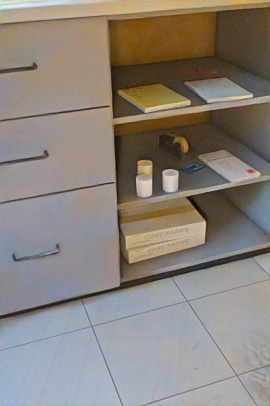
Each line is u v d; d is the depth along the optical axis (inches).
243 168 65.37
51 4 44.16
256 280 67.63
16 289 58.12
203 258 67.25
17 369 55.02
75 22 45.85
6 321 61.80
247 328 59.73
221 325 60.29
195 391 51.88
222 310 62.60
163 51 73.93
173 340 58.29
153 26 71.57
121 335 59.21
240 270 69.65
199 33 74.50
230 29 70.91
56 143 50.99
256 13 64.04
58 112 49.88
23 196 52.61
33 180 52.11
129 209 71.25
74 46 46.87
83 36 46.71
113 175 55.15
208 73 68.05
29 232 54.99
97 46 47.61
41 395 51.90
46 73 47.20
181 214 69.69
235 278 68.12
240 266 70.46
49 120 49.54
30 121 48.93
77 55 47.38
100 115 51.16
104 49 47.99
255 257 72.27
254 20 64.77
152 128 79.57
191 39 74.52
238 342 57.79
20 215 53.59
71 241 57.50
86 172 53.81
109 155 53.76
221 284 67.06
